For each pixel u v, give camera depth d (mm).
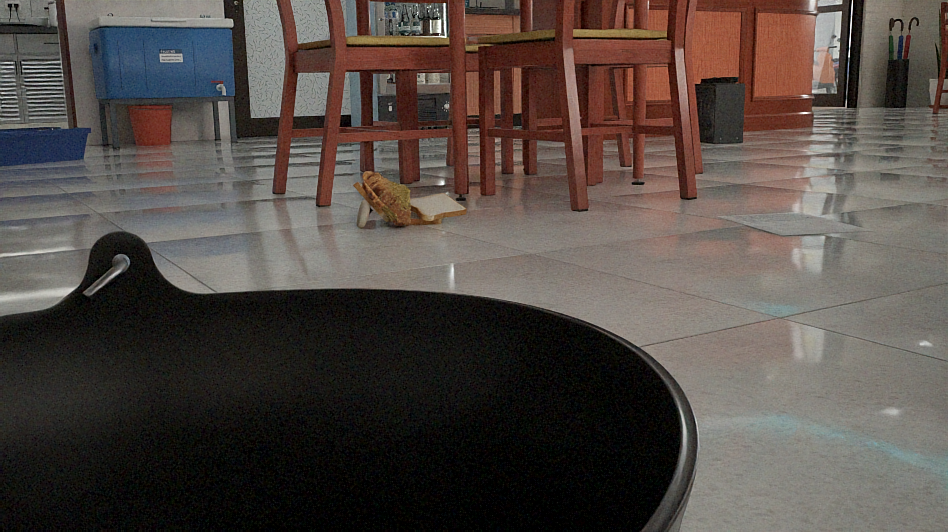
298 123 6336
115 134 5265
